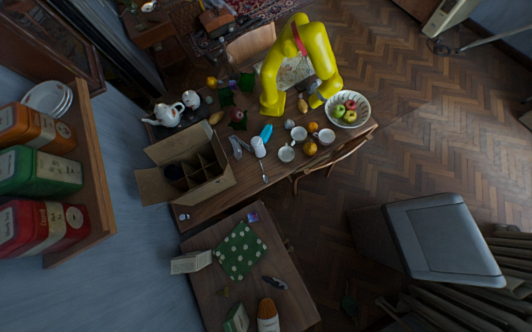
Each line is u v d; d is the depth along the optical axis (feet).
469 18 6.368
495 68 5.892
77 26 4.368
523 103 5.381
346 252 4.675
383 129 5.630
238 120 2.976
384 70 6.314
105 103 2.897
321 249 4.757
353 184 5.198
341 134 3.094
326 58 2.005
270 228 2.637
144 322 1.724
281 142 3.165
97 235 1.292
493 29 6.014
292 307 2.307
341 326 4.209
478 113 5.475
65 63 1.893
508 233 3.756
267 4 8.027
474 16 6.254
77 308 1.323
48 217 1.109
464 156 5.122
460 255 2.245
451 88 5.830
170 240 2.688
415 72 6.158
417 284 4.310
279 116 3.331
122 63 5.433
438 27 5.899
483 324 2.427
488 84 5.740
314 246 4.797
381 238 3.290
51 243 1.122
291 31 1.933
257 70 3.656
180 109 3.614
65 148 1.508
